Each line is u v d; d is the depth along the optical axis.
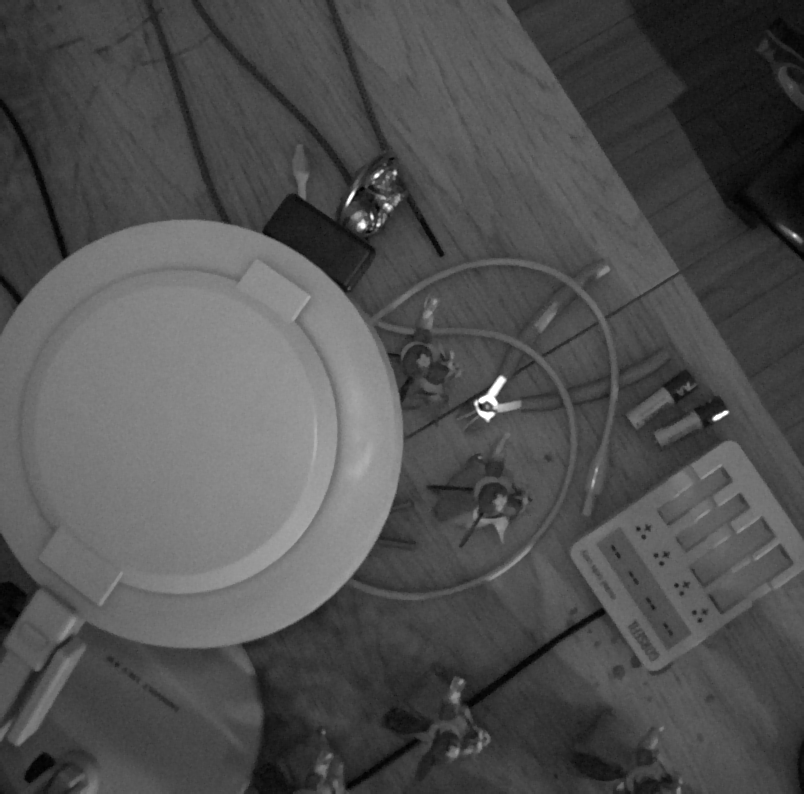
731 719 0.733
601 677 0.740
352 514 0.413
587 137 0.826
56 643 0.396
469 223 0.811
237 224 0.809
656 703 0.736
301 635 0.744
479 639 0.745
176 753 0.697
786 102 1.671
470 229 0.810
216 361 0.418
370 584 0.753
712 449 0.748
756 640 0.746
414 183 0.817
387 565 0.756
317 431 0.413
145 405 0.413
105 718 0.701
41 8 0.845
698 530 0.745
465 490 0.671
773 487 0.770
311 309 0.430
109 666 0.710
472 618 0.748
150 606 0.401
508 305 0.798
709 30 1.695
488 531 0.762
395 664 0.740
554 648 0.744
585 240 0.809
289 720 0.730
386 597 0.746
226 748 0.700
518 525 0.763
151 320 0.421
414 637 0.745
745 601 0.724
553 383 0.786
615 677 0.740
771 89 1.675
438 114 0.829
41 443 0.408
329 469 0.412
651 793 0.605
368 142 0.824
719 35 1.693
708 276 1.610
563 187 0.818
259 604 0.404
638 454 0.775
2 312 0.791
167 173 0.817
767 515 0.737
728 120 1.663
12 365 0.422
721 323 1.595
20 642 0.395
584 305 0.798
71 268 0.434
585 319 0.796
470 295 0.799
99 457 0.408
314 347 0.427
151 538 0.401
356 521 0.413
